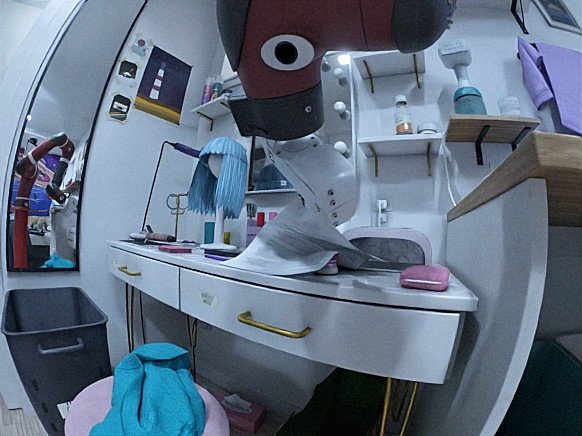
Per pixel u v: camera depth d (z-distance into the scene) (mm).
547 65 329
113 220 835
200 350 1106
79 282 693
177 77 1035
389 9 102
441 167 621
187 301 460
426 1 88
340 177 236
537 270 117
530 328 114
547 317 404
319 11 120
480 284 250
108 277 811
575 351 265
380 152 683
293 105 209
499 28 458
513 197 158
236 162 719
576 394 137
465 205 358
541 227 117
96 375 412
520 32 409
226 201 690
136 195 928
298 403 807
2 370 324
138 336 912
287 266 394
